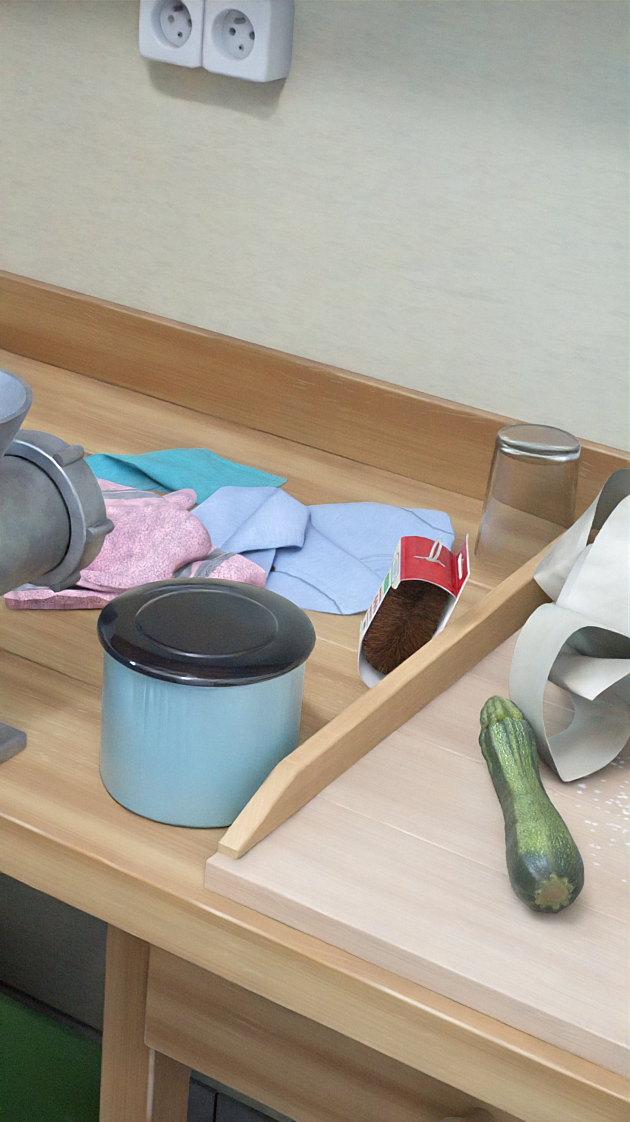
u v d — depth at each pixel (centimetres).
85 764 110.4
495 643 122.8
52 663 120.7
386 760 110.0
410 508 142.6
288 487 148.4
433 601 118.9
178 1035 111.4
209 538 127.5
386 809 105.4
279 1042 107.1
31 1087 168.2
